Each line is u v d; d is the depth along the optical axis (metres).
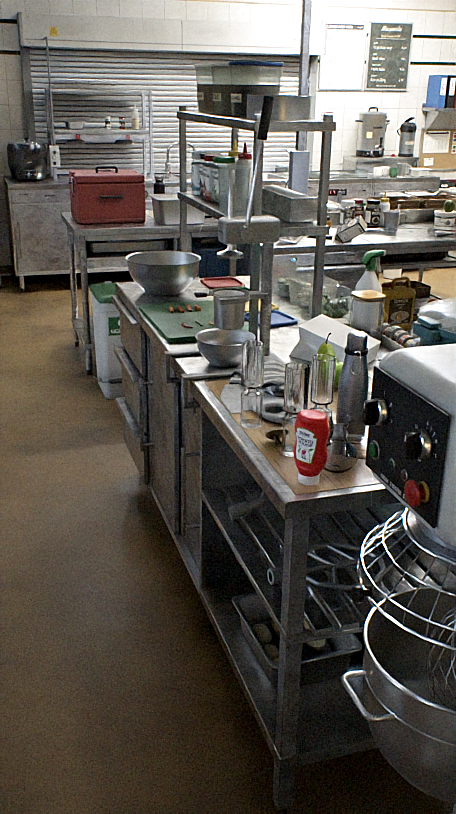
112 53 7.100
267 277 2.349
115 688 2.398
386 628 1.563
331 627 1.802
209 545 2.486
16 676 2.442
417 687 1.622
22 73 6.931
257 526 2.209
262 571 2.004
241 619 2.303
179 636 2.627
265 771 2.118
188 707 2.329
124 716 2.293
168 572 2.970
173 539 2.876
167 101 7.386
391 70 7.918
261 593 1.919
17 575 2.940
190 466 2.633
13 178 6.828
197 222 4.872
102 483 3.626
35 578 2.923
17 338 5.674
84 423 4.267
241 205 2.954
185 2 7.167
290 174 4.893
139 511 3.392
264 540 2.142
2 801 2.022
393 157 7.904
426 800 2.043
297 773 2.114
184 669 2.480
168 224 4.826
